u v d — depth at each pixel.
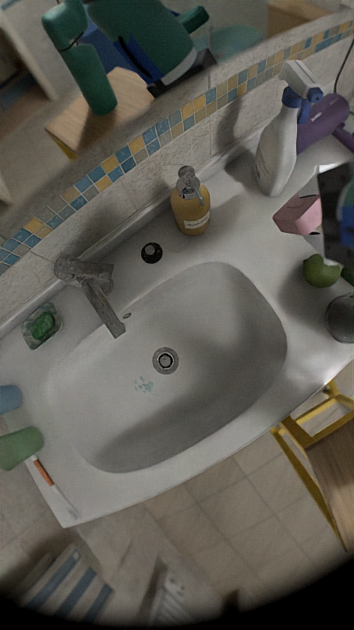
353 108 0.473
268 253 0.443
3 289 0.433
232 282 0.514
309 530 0.717
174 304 0.589
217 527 0.867
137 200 0.466
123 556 0.643
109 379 0.580
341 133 0.423
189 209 0.402
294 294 0.407
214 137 0.438
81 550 0.557
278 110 0.477
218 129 0.425
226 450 0.358
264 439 0.971
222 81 0.329
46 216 0.360
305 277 0.385
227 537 0.830
